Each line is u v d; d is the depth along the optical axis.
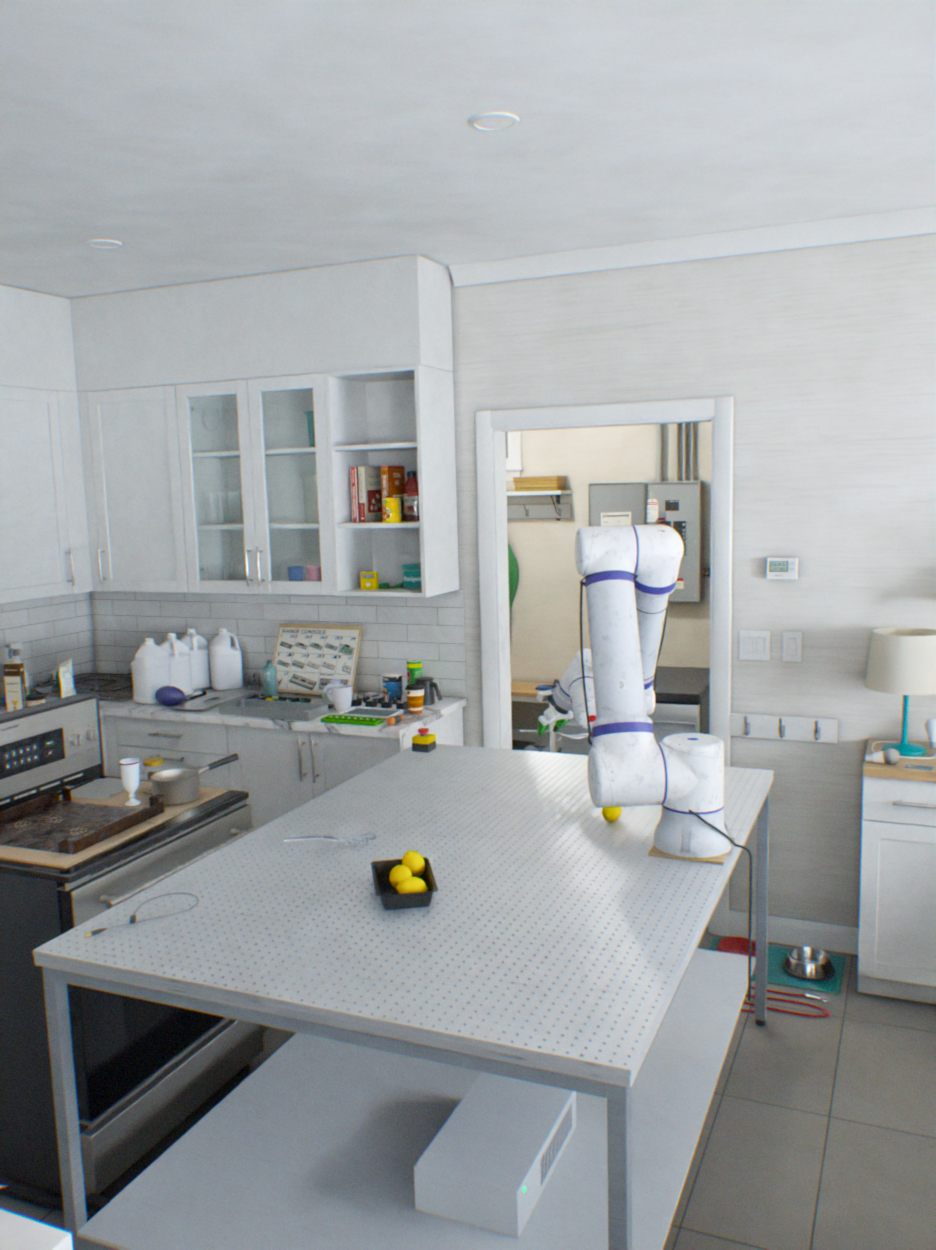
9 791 3.104
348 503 4.426
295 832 2.937
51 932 2.601
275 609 4.897
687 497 6.674
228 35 2.063
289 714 4.221
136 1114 2.801
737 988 3.315
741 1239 2.535
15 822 2.955
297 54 2.162
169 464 4.636
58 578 4.720
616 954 2.121
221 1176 2.470
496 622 4.455
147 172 2.922
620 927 2.250
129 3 1.918
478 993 1.974
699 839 2.624
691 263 3.932
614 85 2.377
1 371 4.408
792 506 3.907
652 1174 2.435
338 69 2.244
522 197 3.279
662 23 2.063
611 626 2.715
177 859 2.919
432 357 4.190
